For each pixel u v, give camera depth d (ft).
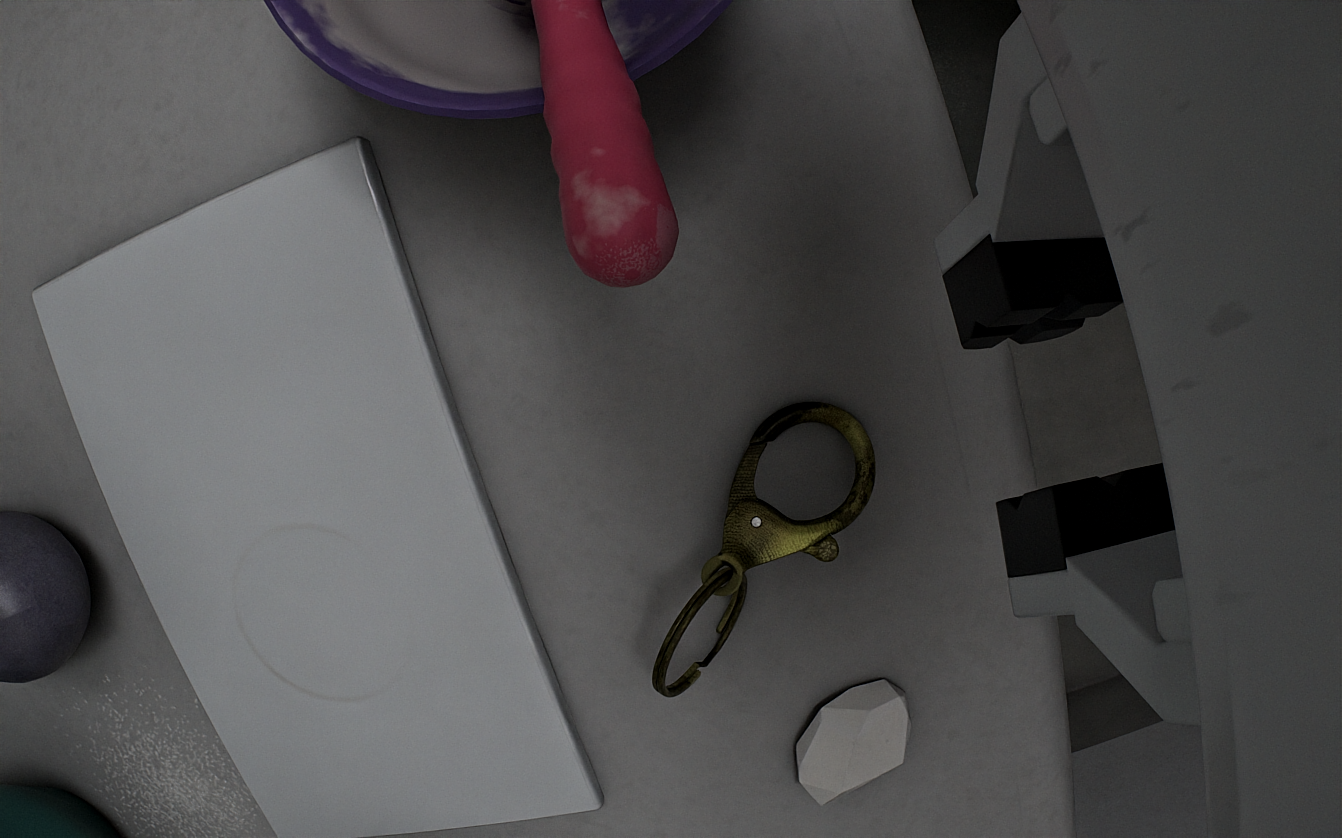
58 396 0.905
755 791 0.986
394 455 0.862
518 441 0.875
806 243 0.794
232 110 0.791
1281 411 0.165
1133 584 0.290
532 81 0.661
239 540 0.909
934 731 0.943
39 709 1.065
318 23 0.577
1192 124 0.175
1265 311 0.165
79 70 0.783
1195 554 0.203
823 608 0.905
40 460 0.934
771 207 0.786
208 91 0.785
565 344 0.842
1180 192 0.186
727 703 0.950
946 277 0.376
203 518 0.905
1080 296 0.335
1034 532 0.335
